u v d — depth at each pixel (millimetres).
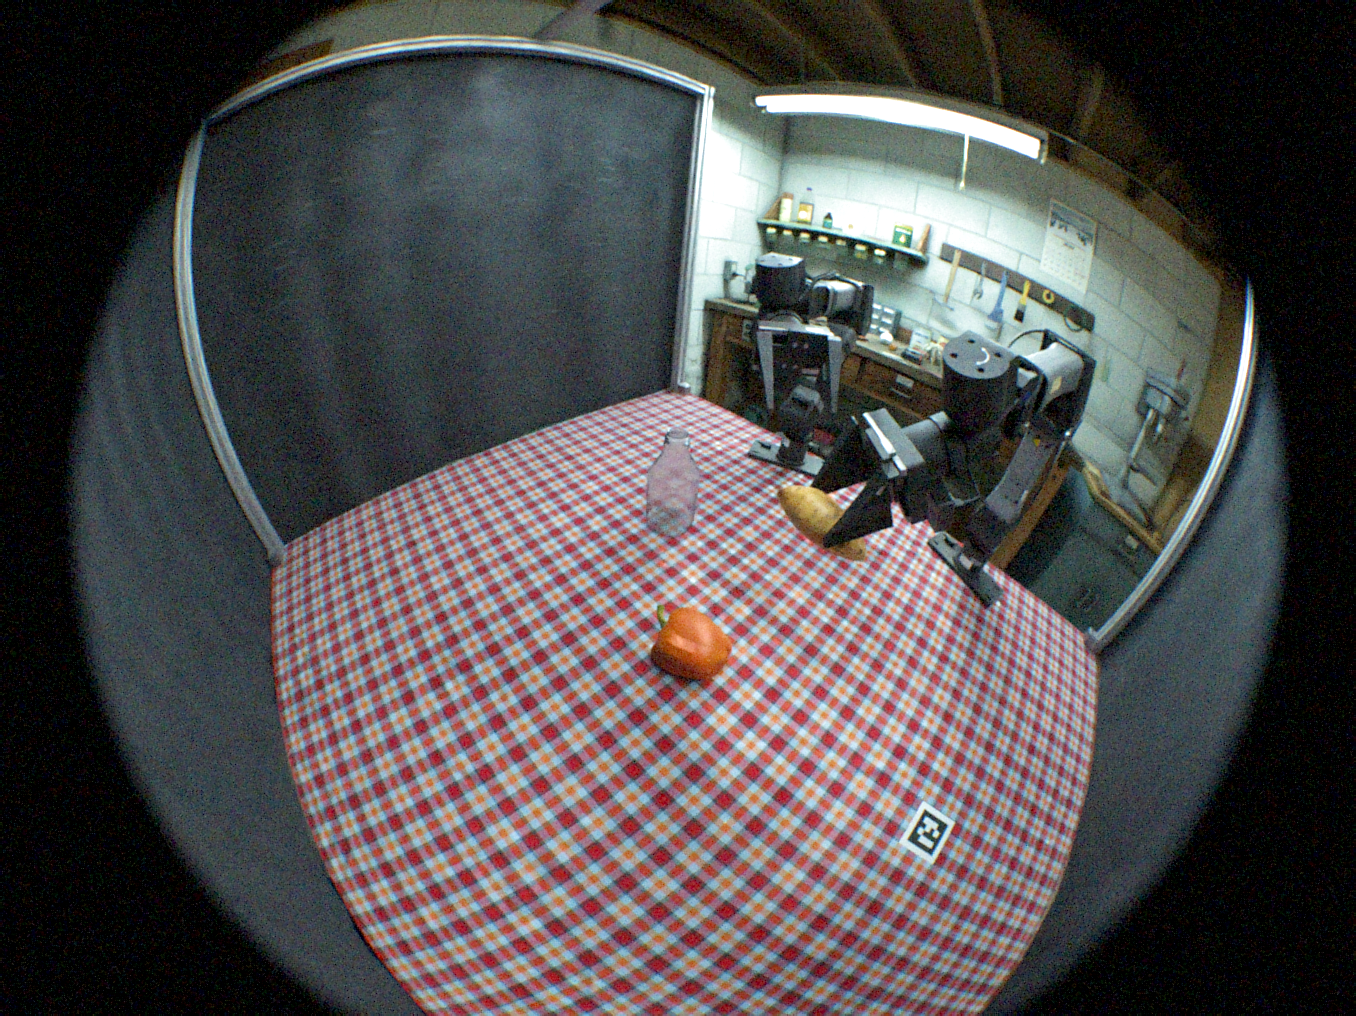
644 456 798
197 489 225
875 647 471
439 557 531
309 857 129
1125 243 501
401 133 284
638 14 538
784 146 1548
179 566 151
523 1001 100
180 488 179
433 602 466
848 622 505
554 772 323
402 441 621
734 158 1404
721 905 222
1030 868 162
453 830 245
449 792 278
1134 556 772
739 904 222
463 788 286
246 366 305
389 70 164
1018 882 154
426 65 203
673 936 193
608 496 685
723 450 844
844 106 807
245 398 325
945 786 301
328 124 169
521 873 228
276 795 154
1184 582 198
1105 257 654
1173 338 484
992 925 119
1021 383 252
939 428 287
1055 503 1340
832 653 464
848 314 681
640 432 877
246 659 244
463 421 706
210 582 216
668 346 1010
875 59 716
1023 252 1019
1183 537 217
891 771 329
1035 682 395
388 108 228
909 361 1357
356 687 338
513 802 287
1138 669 250
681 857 264
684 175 707
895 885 215
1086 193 532
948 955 110
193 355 187
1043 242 903
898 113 698
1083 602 1032
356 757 269
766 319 483
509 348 696
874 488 291
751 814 302
